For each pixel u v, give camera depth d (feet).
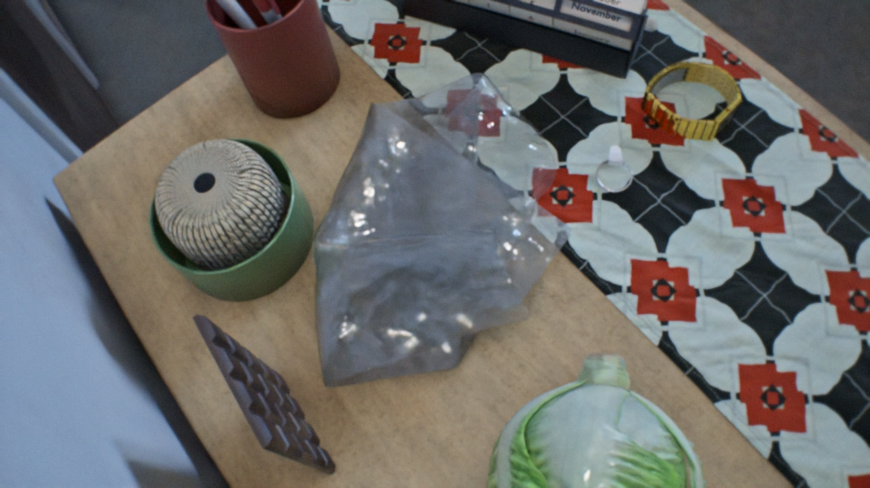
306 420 1.246
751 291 1.272
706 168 1.399
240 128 1.561
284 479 1.201
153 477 1.031
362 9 1.689
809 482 1.106
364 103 1.557
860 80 4.791
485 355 1.271
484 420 1.218
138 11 5.814
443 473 1.183
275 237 1.234
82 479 0.804
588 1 1.353
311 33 1.373
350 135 1.521
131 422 1.115
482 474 1.176
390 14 1.672
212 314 1.359
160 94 5.329
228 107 1.593
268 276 1.301
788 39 5.014
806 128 1.421
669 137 1.440
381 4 1.690
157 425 1.231
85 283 1.432
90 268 1.556
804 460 1.123
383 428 1.228
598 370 1.052
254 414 0.881
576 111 1.491
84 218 1.494
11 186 1.368
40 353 0.952
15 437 0.719
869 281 1.254
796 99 1.460
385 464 1.199
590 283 1.314
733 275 1.290
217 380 1.296
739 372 1.206
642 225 1.355
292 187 1.279
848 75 4.820
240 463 1.221
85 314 1.286
